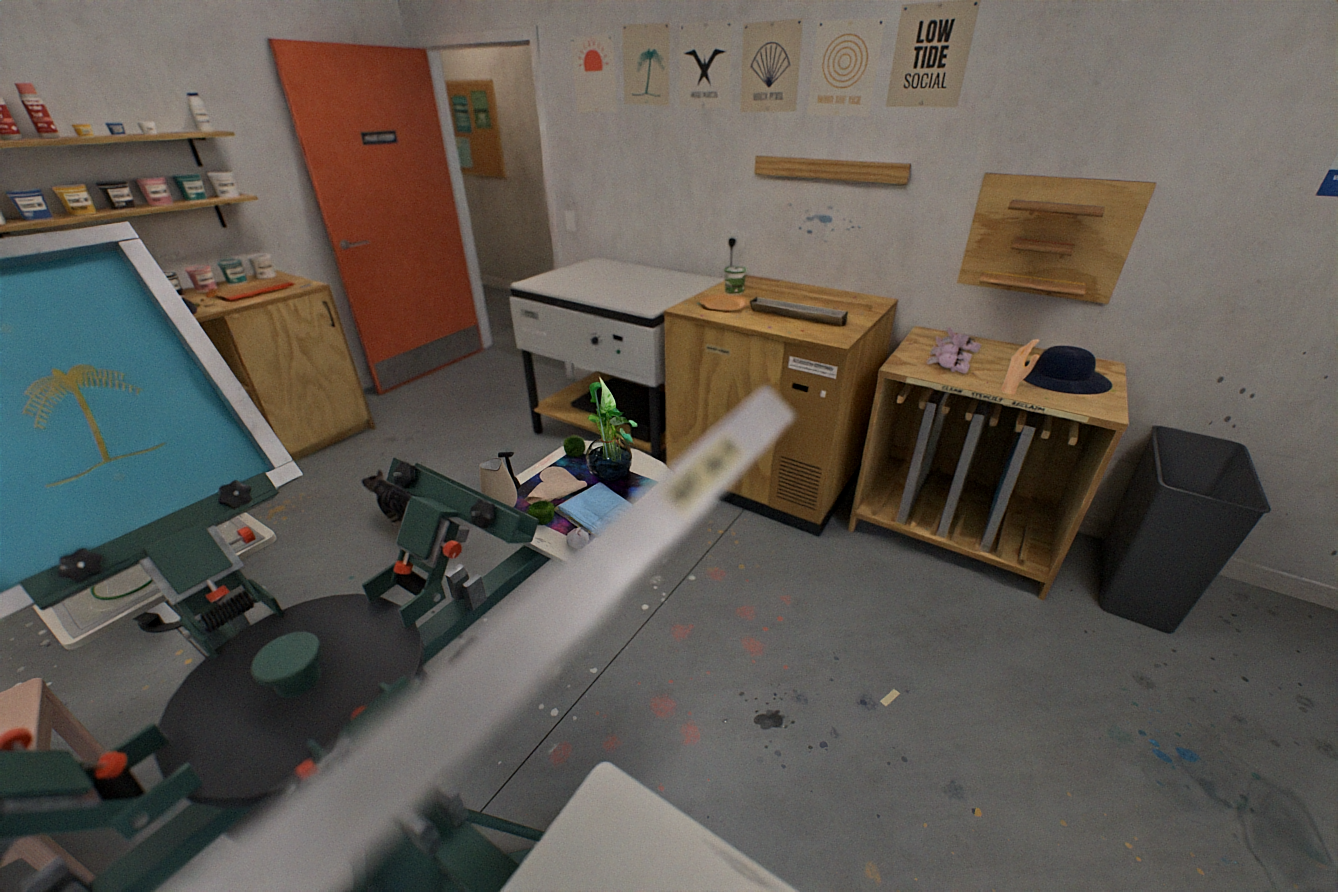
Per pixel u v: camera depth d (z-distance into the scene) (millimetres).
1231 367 2153
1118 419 1915
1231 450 2219
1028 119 2156
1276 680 2021
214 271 3139
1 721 1417
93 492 1057
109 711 1934
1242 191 1936
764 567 2510
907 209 2512
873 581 2436
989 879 1513
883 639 2178
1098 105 2035
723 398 2597
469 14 3297
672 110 2893
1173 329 2197
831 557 2563
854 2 2288
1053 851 1569
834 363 2228
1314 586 2301
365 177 3469
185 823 900
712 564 2527
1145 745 1822
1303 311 1983
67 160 2571
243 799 829
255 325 2853
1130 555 2138
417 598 1089
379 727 235
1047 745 1823
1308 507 2212
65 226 2623
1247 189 1928
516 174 5343
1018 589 2395
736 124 2751
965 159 2318
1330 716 1904
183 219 2966
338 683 987
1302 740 1834
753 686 2008
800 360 2302
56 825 712
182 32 2767
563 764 1776
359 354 3959
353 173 3403
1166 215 2065
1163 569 2092
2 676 2052
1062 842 1587
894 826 1623
